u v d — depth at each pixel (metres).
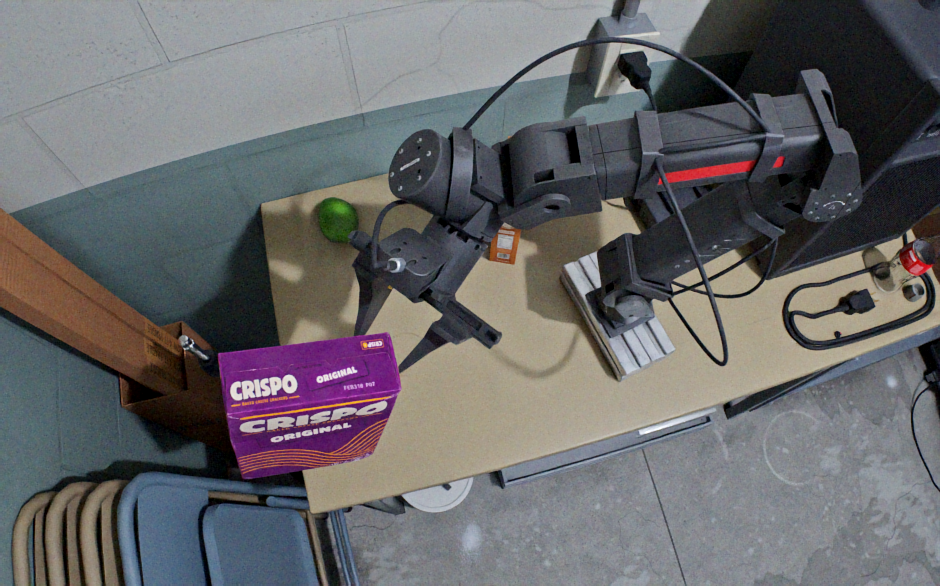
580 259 0.834
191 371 1.125
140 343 0.965
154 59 0.602
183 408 1.171
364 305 0.573
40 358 0.852
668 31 0.782
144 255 0.950
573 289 0.832
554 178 0.463
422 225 0.900
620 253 0.672
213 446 1.518
